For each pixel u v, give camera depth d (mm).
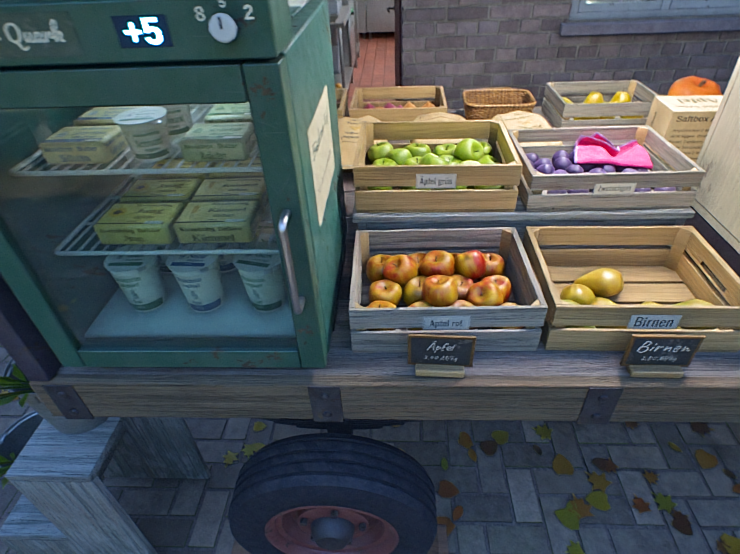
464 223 1064
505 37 2837
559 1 2714
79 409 929
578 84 1874
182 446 1656
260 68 532
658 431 1884
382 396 873
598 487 1709
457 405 882
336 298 1003
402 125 1204
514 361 886
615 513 1637
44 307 780
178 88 549
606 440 1860
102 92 555
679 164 1046
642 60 2888
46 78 547
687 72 2921
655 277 1054
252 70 533
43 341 871
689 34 2790
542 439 1869
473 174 995
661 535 1576
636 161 1097
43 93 558
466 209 1051
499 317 849
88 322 896
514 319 852
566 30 2759
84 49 523
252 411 917
